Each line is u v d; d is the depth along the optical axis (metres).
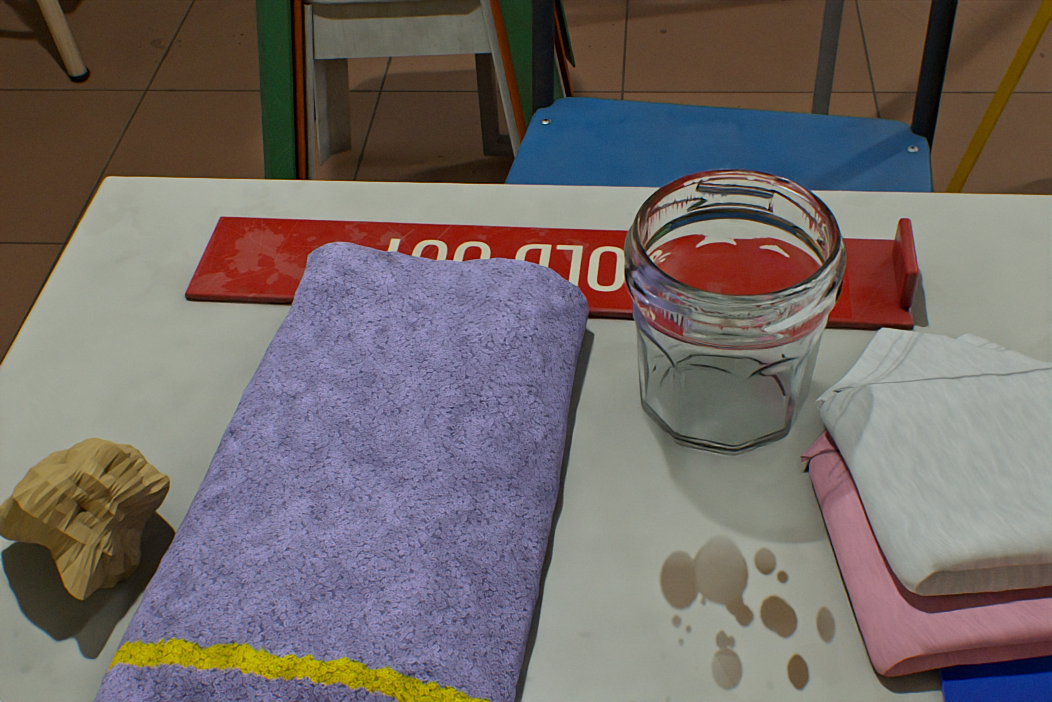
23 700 0.451
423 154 1.936
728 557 0.479
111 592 0.482
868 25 2.135
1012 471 0.464
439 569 0.446
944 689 0.432
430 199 0.645
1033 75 2.004
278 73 1.435
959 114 1.940
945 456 0.471
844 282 0.579
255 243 0.620
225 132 2.005
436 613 0.435
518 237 0.613
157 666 0.426
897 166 1.121
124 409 0.550
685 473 0.509
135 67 2.157
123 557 0.473
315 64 1.770
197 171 1.934
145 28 2.248
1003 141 1.885
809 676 0.442
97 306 0.599
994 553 0.435
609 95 2.025
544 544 0.477
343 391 0.505
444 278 0.546
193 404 0.550
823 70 1.694
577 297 0.553
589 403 0.539
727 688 0.438
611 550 0.484
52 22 2.063
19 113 2.073
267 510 0.465
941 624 0.435
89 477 0.460
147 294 0.604
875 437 0.478
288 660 0.419
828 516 0.478
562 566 0.480
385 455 0.481
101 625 0.471
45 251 1.814
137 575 0.487
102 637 0.468
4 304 1.736
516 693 0.443
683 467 0.511
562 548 0.486
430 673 0.420
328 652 0.420
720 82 2.035
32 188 1.924
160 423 0.543
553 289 0.544
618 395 0.541
